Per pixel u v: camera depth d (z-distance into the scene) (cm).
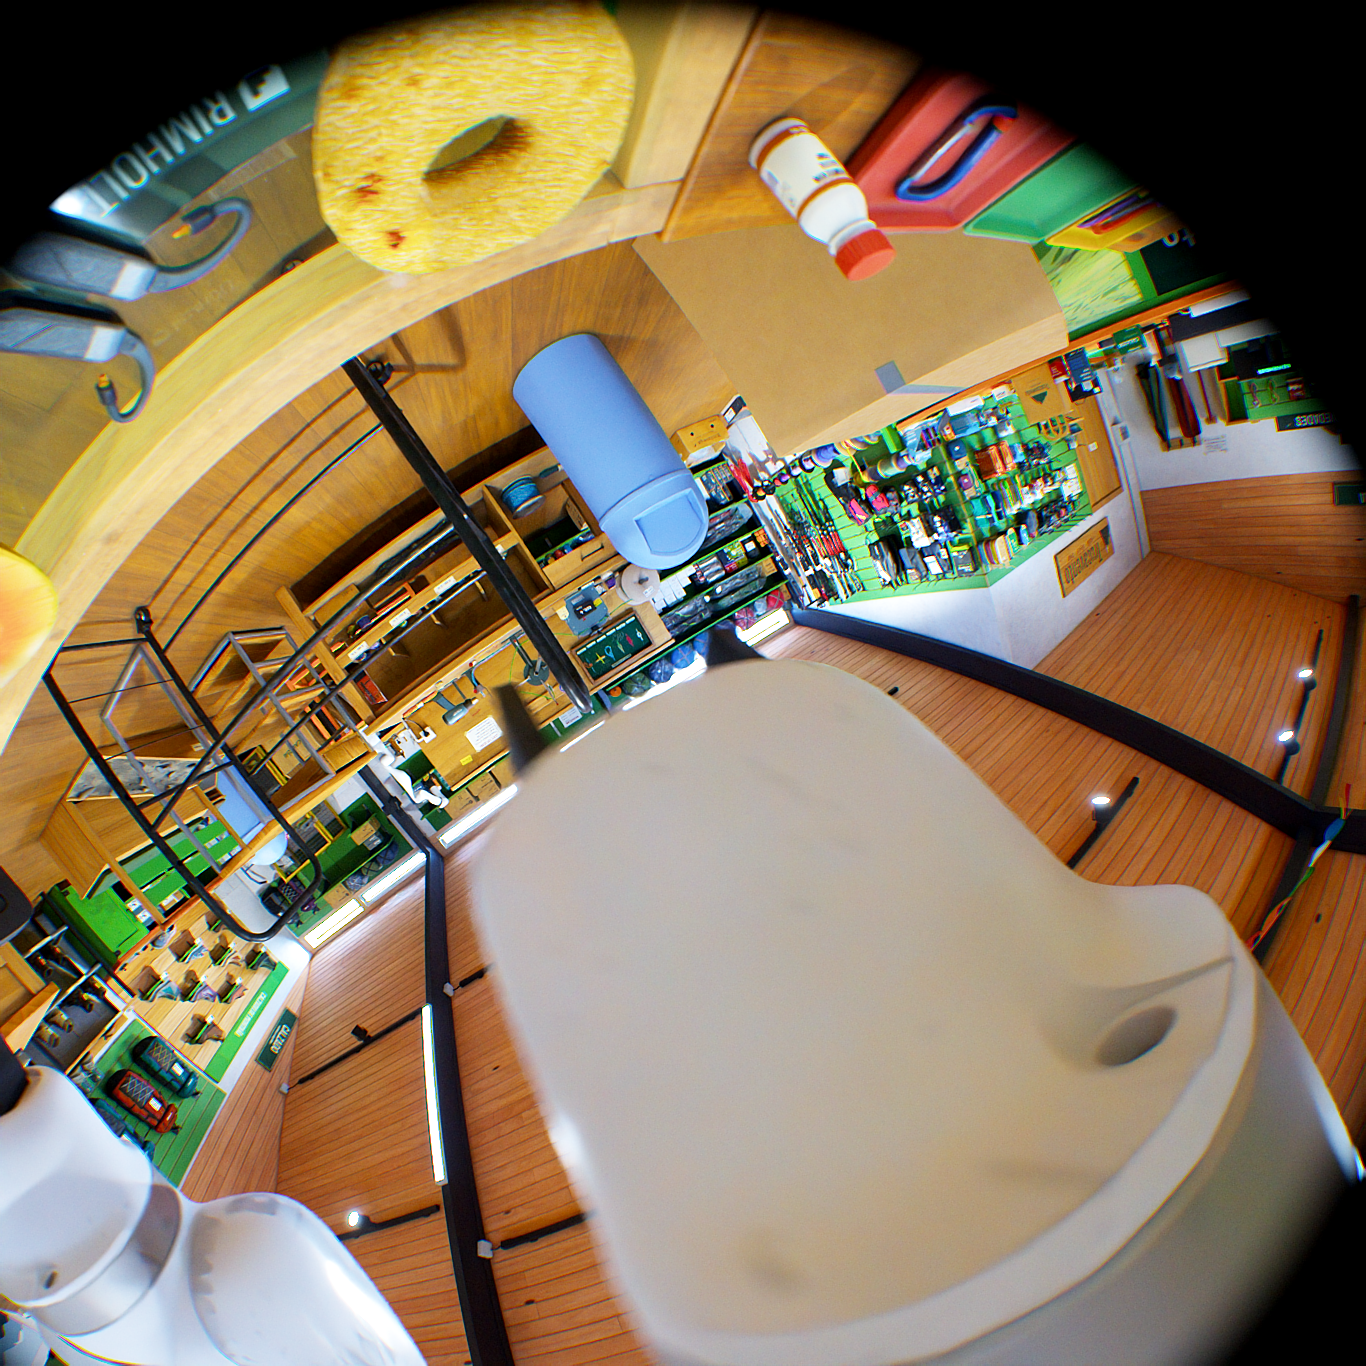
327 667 188.5
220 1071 272.5
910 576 270.1
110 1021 206.4
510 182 6.8
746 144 7.8
